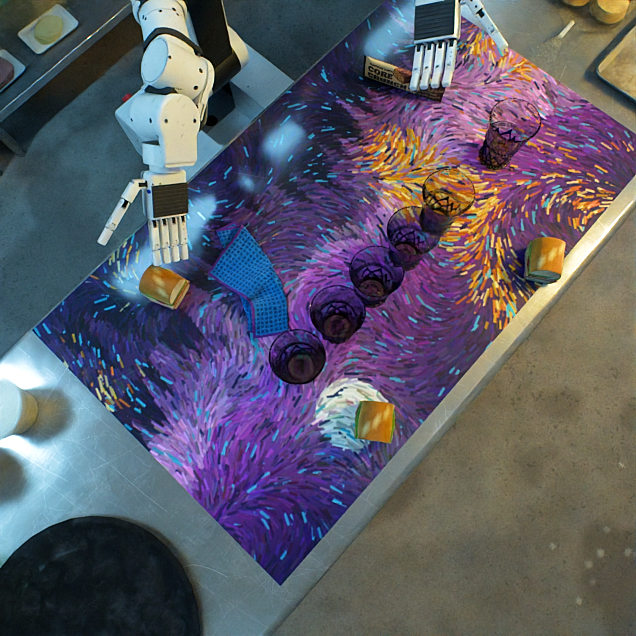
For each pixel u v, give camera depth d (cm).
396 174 108.2
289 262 104.0
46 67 194.9
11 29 200.0
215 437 95.8
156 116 80.1
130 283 103.9
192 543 91.5
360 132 110.9
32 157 213.8
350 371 98.2
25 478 95.1
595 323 189.2
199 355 99.8
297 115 112.5
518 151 108.7
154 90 84.1
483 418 181.9
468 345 98.7
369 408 90.2
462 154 108.9
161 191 89.1
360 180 108.1
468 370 97.7
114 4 201.4
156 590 89.5
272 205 107.3
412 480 177.5
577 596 166.8
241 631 87.7
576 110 110.7
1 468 95.7
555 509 173.7
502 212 105.3
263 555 90.5
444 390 96.7
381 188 107.5
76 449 96.2
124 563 90.7
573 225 104.2
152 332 101.2
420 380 97.3
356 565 171.3
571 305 191.1
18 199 209.1
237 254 103.3
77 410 98.0
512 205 105.6
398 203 106.5
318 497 92.7
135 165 211.3
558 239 96.6
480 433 180.7
